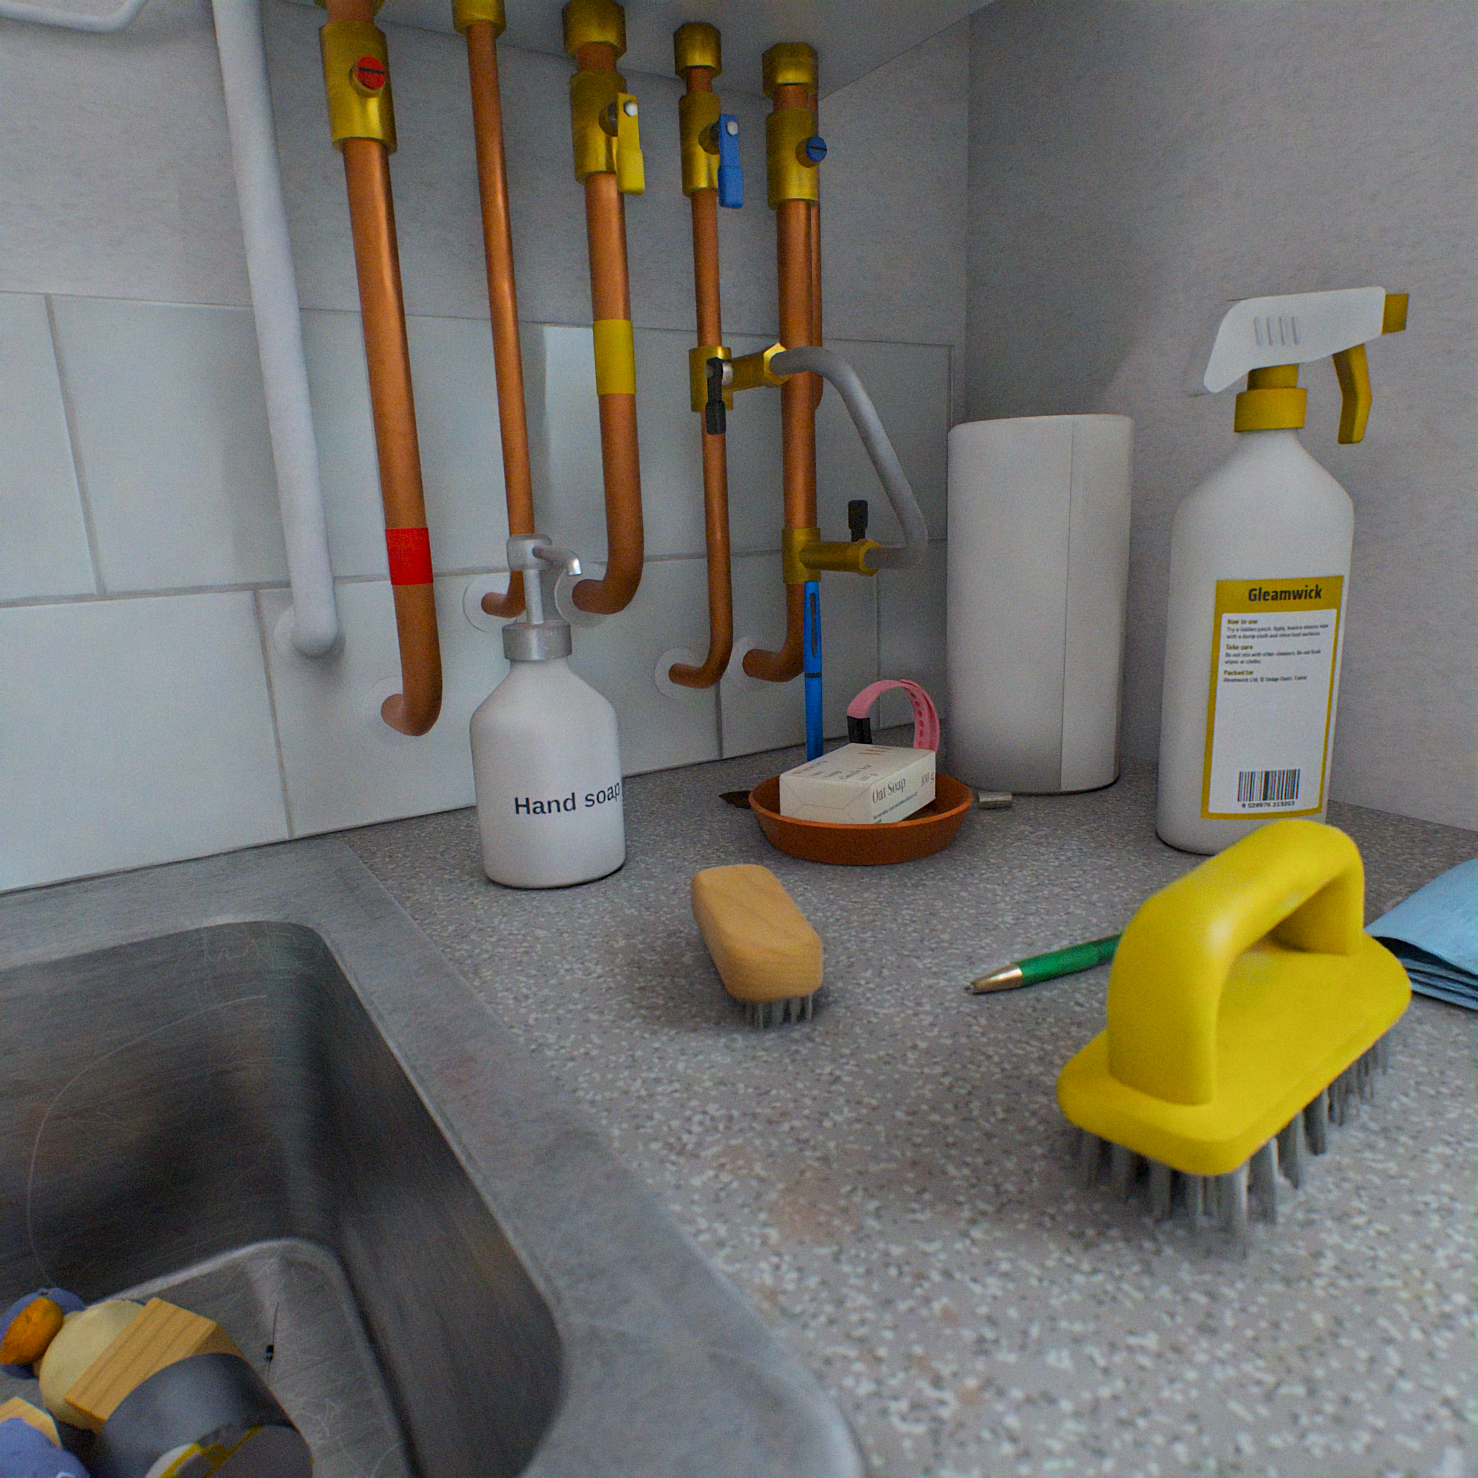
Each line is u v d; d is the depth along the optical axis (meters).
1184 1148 0.251
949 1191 0.288
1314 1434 0.210
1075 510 0.610
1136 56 0.677
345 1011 0.447
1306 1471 0.203
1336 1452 0.206
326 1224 0.517
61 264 0.522
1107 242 0.716
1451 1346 0.230
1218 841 0.532
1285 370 0.493
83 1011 0.476
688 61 0.591
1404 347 0.571
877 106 0.757
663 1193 0.292
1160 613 0.726
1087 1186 0.288
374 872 0.562
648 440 0.698
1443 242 0.548
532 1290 0.263
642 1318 0.244
